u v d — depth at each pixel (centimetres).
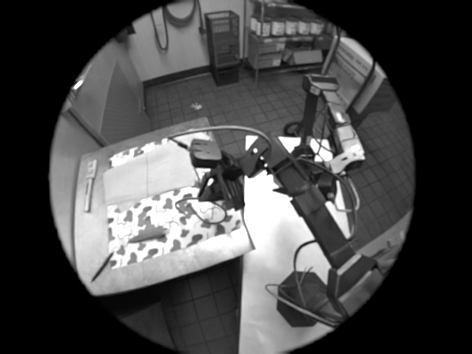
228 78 226.5
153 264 44.5
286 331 49.3
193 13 153.9
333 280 22.1
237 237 47.9
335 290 20.9
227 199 30.4
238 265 119.0
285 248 63.0
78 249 45.6
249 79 226.4
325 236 23.7
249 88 216.0
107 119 88.4
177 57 201.1
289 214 69.4
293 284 56.1
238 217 50.4
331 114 40.8
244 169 29.4
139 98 181.5
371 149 166.6
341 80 99.8
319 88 44.8
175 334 96.5
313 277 56.9
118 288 41.0
